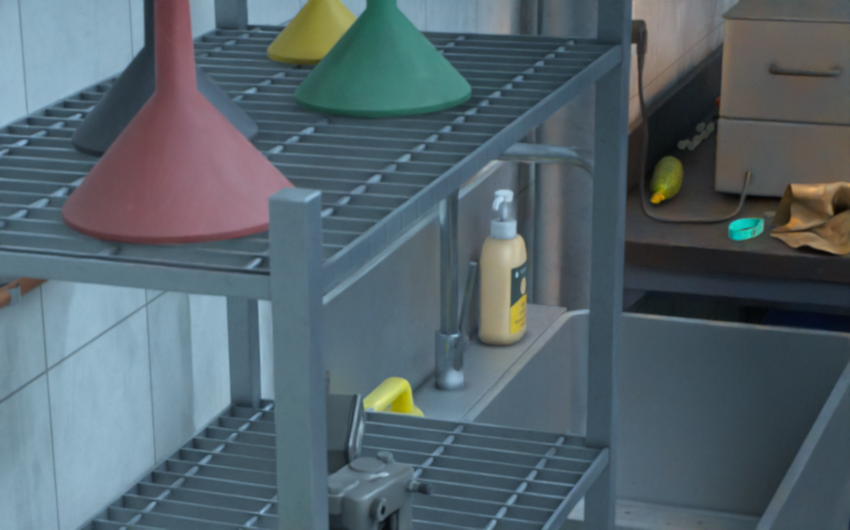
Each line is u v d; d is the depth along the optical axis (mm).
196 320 2200
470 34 1947
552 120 3045
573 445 2054
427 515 1912
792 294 3362
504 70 1823
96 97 1795
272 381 2403
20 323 1873
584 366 2986
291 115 1693
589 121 3024
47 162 1594
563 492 1946
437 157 1557
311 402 1316
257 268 1347
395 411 2541
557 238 3103
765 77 3477
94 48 1930
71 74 1898
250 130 1605
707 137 3975
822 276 3291
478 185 2833
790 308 3597
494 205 2776
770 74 3472
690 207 3557
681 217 3505
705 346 2904
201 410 2240
